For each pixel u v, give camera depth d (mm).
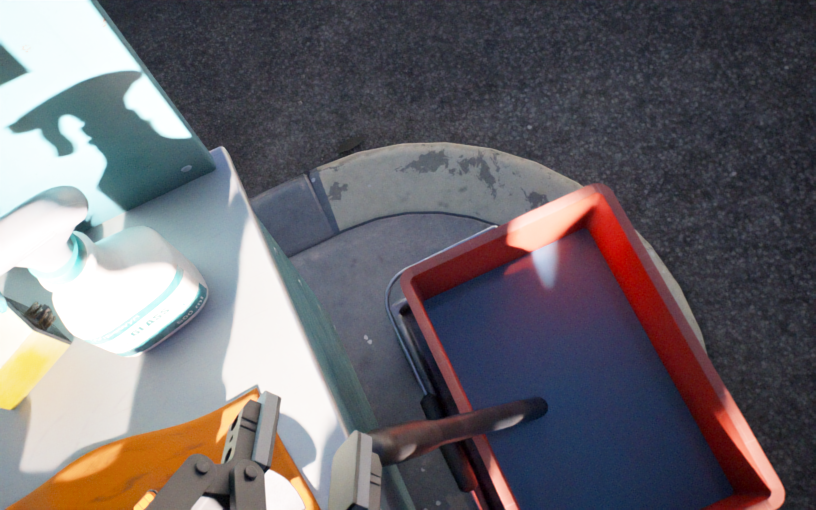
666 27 1745
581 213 1015
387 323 1532
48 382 782
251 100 1852
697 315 1594
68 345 785
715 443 958
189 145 747
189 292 724
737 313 1584
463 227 1554
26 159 668
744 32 1717
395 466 1362
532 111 1745
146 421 758
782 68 1686
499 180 1567
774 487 868
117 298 658
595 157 1700
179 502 329
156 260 674
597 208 1003
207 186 806
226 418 746
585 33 1770
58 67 585
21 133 635
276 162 1806
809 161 1633
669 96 1708
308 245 1592
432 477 1453
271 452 364
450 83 1789
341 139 1796
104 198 771
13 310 729
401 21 1843
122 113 664
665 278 1478
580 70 1751
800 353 1550
